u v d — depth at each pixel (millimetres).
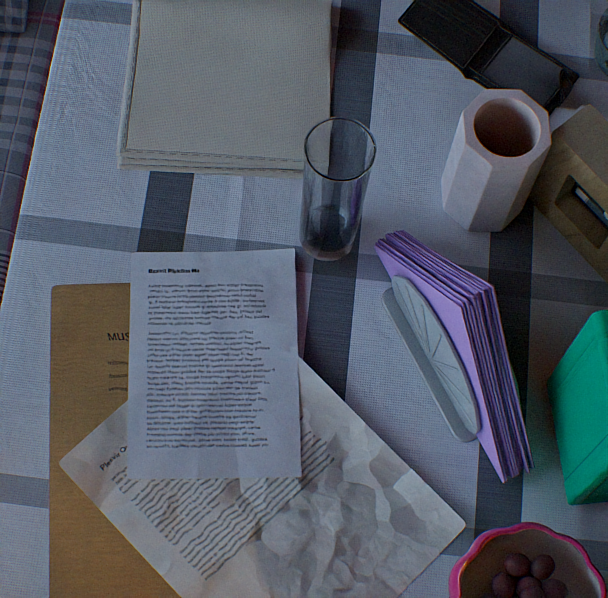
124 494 1084
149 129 1217
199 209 1192
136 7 1249
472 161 1097
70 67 1241
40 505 1081
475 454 1116
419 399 1132
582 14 1293
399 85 1251
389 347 1149
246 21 1251
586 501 1093
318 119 1229
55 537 1067
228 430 1109
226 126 1221
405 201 1204
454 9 1271
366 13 1280
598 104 1253
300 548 1074
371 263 1179
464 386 1074
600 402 984
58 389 1115
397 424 1123
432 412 1128
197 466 1096
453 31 1263
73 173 1198
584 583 1050
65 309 1143
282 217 1192
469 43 1261
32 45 1613
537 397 1137
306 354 1143
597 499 1093
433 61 1263
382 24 1276
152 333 1139
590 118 1106
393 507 1095
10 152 1554
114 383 1120
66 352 1128
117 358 1129
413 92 1249
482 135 1161
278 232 1186
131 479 1089
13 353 1129
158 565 1063
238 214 1191
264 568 1066
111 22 1262
